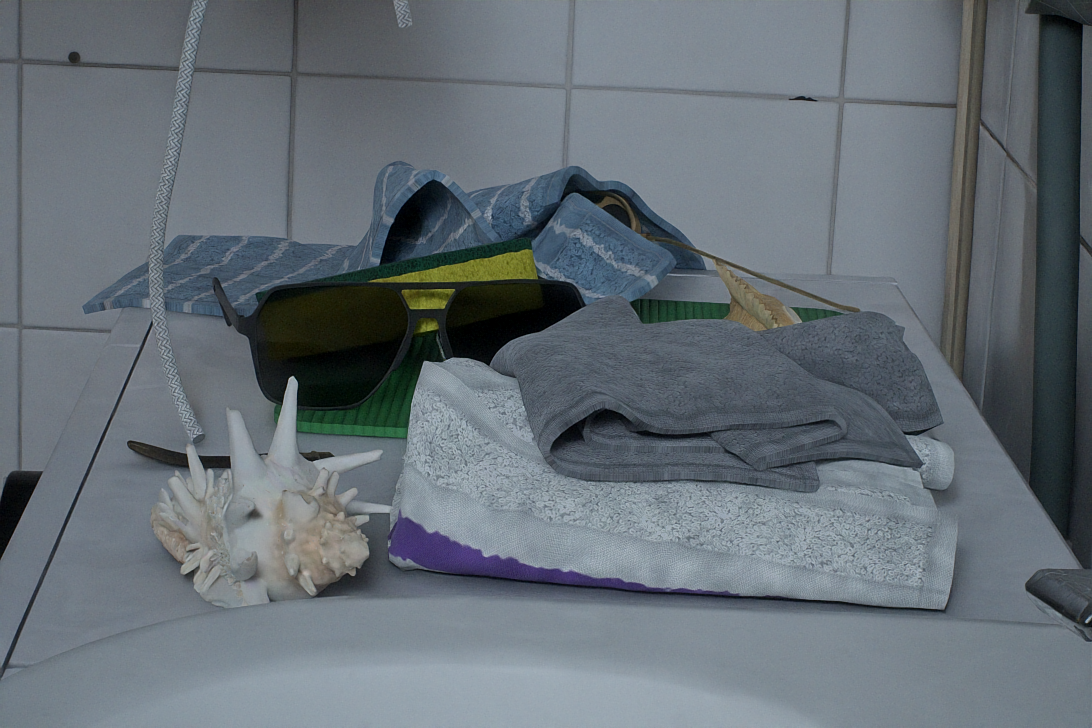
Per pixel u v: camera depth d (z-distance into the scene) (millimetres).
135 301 1284
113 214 1576
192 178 1571
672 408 961
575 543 927
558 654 765
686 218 1576
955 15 1545
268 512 894
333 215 1576
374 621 781
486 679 759
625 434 965
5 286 1588
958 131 1420
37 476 1132
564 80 1557
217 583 917
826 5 1544
